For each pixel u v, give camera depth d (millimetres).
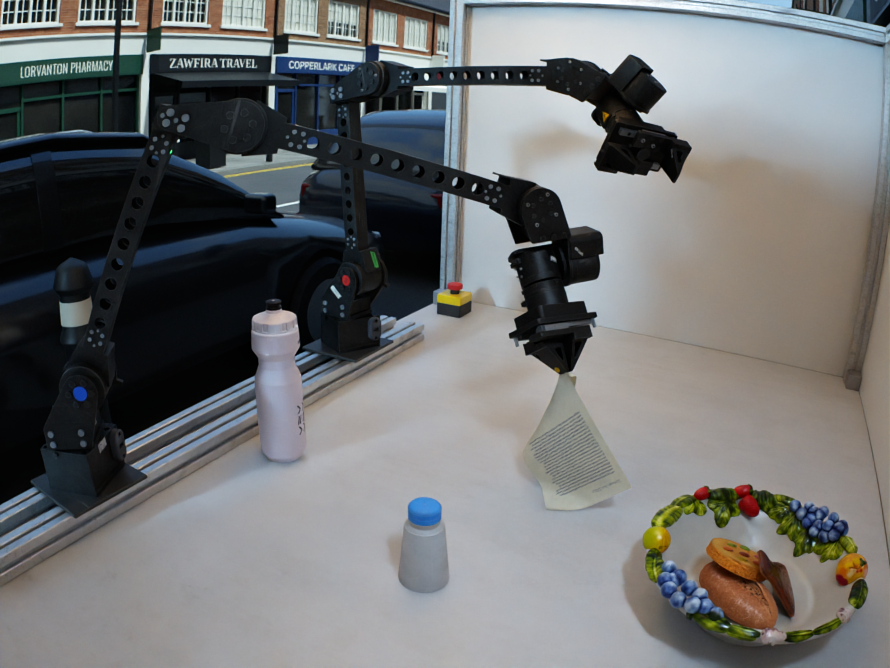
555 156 1617
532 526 878
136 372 2594
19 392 2043
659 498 945
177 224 2942
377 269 1298
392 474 992
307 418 1151
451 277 1820
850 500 917
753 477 998
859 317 1332
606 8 1427
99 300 735
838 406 1264
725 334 1549
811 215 1358
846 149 1266
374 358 1387
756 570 650
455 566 792
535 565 798
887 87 1134
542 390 1307
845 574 632
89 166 2367
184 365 2875
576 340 868
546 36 1522
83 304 1660
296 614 690
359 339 1342
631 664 631
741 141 1386
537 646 661
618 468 860
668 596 622
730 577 667
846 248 1337
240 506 882
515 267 905
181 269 2755
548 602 731
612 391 1313
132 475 845
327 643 651
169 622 647
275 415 963
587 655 647
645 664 629
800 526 751
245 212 3219
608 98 918
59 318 2187
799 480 984
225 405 1103
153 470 877
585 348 1541
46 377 2154
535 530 869
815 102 1267
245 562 768
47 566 694
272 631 659
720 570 682
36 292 2108
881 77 1163
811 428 1165
